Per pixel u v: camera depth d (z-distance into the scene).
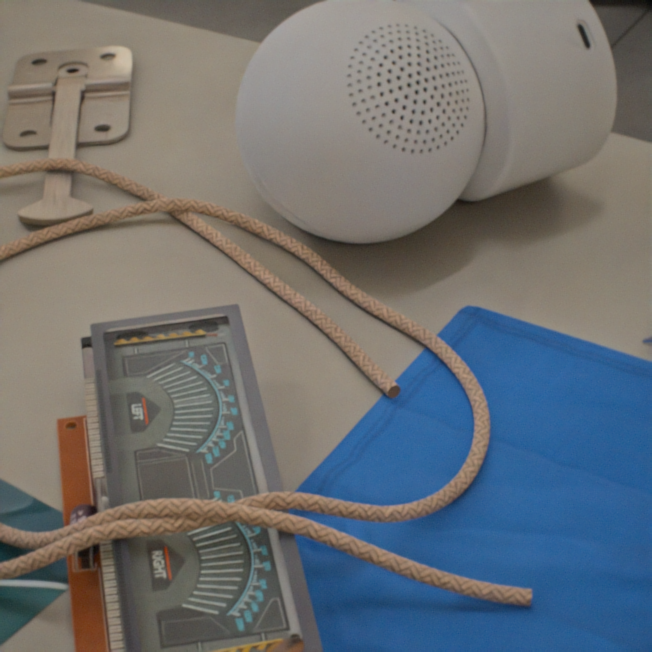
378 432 0.446
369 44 0.474
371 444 0.442
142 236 0.530
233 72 0.631
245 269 0.513
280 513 0.382
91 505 0.410
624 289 0.499
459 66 0.487
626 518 0.415
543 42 0.498
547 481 0.427
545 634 0.384
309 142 0.475
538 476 0.429
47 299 0.503
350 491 0.426
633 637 0.381
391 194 0.481
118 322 0.458
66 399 0.463
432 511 0.413
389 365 0.471
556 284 0.501
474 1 0.498
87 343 0.456
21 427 0.454
